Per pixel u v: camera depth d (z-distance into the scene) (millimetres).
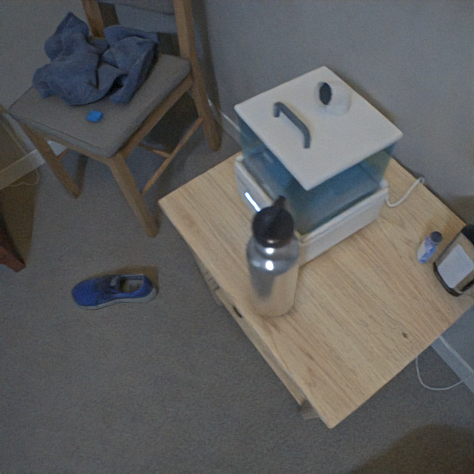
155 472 1048
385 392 1103
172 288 1304
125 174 1089
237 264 687
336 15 724
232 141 1575
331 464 1027
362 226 683
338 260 677
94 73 1005
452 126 651
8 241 1440
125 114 1018
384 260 670
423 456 1013
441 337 1081
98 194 1506
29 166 1570
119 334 1243
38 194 1533
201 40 1307
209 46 1284
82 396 1158
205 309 1263
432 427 1046
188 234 721
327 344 613
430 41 585
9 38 1162
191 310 1264
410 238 685
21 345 1246
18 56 1224
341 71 817
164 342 1222
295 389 979
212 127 1437
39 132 1135
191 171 1520
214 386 1150
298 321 633
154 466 1055
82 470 1059
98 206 1479
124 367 1193
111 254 1379
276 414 1101
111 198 1492
